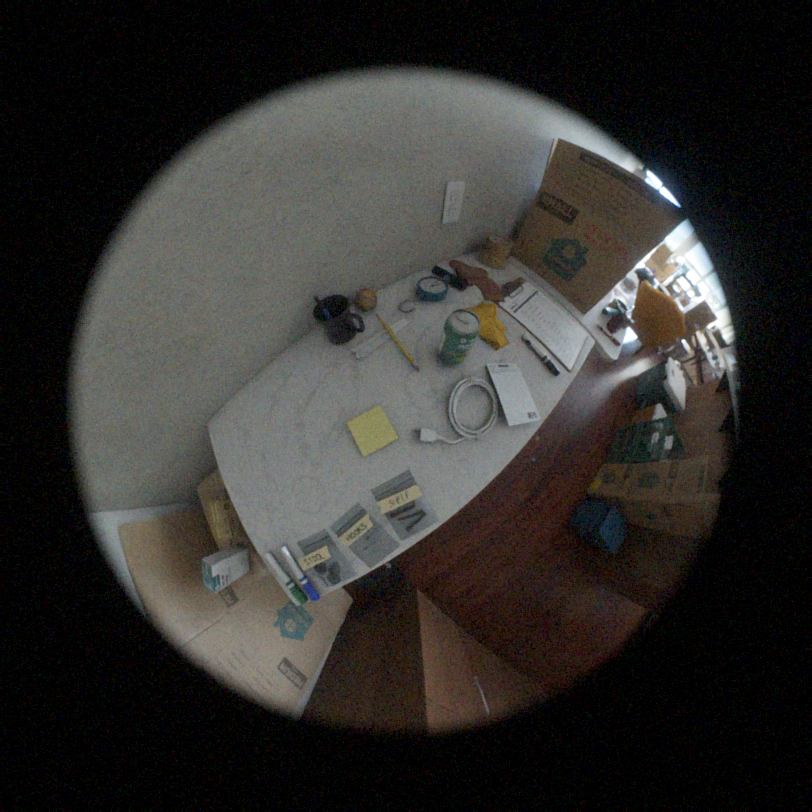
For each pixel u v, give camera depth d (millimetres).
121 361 118
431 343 411
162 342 170
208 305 203
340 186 188
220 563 267
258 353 366
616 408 1124
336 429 359
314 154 124
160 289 123
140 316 117
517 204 402
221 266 176
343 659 393
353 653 420
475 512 973
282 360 410
